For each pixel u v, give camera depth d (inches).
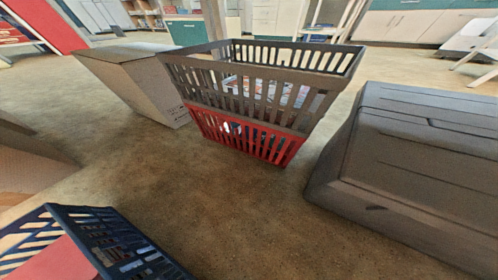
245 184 17.54
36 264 10.12
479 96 10.59
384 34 73.33
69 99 36.10
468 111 9.03
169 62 11.56
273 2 84.80
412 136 7.42
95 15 139.73
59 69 56.39
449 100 10.22
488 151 6.57
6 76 50.88
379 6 66.83
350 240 13.11
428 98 10.49
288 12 85.36
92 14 138.07
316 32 65.77
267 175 18.44
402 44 74.85
